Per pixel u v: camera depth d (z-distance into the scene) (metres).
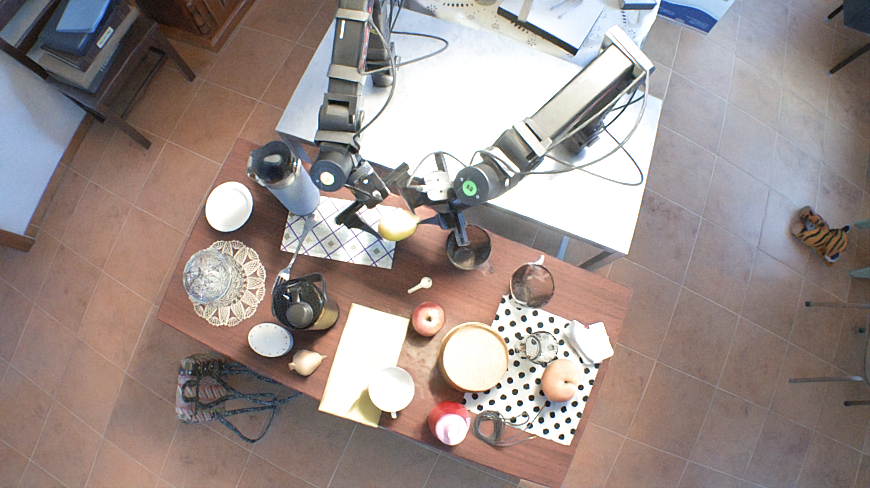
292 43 2.125
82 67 1.422
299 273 1.069
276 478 1.770
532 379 1.032
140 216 1.962
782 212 2.007
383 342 1.041
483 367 0.969
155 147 2.024
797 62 2.183
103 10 1.363
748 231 1.985
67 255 1.923
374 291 1.064
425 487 1.776
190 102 2.068
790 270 1.954
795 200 2.021
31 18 1.477
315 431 1.811
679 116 2.084
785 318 1.911
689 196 2.010
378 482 1.777
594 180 1.120
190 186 1.989
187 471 1.762
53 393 1.800
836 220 2.007
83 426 1.778
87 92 1.573
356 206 0.918
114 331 1.864
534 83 1.166
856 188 2.046
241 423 1.809
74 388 1.809
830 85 2.164
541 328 1.053
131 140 2.031
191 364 1.634
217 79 2.089
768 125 2.094
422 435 1.008
